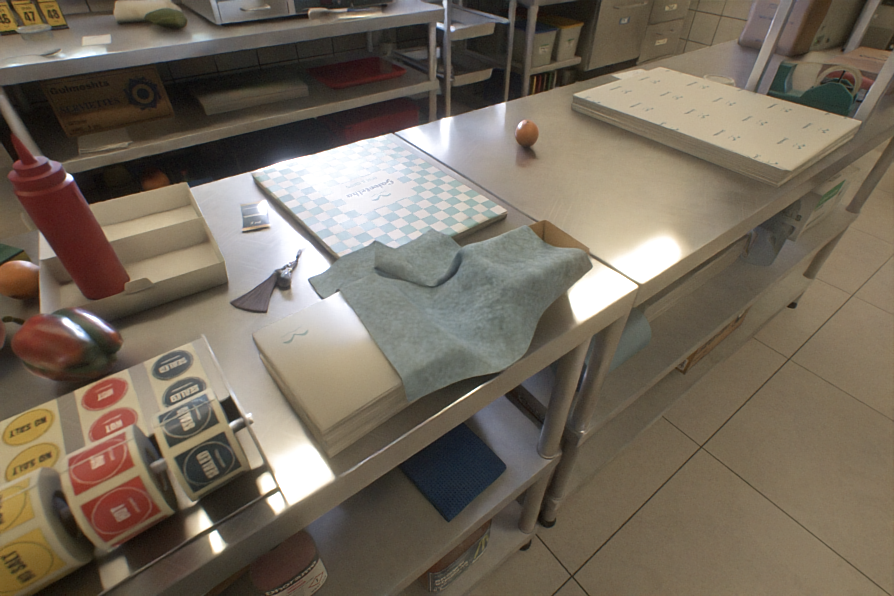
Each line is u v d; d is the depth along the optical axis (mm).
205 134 1747
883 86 1016
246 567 749
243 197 808
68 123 1658
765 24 1574
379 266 633
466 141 999
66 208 528
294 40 1743
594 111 1112
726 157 919
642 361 1124
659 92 1152
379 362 474
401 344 490
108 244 589
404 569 776
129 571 368
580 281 654
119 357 536
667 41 3180
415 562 784
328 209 757
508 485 887
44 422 436
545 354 574
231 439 381
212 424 378
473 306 560
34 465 405
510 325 528
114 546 356
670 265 686
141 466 353
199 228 694
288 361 473
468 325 551
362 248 674
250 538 398
